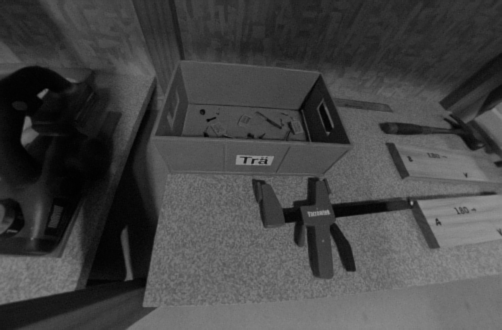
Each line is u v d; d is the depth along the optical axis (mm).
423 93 550
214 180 339
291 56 448
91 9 338
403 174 385
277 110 439
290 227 309
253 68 349
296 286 262
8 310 113
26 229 212
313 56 448
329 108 326
